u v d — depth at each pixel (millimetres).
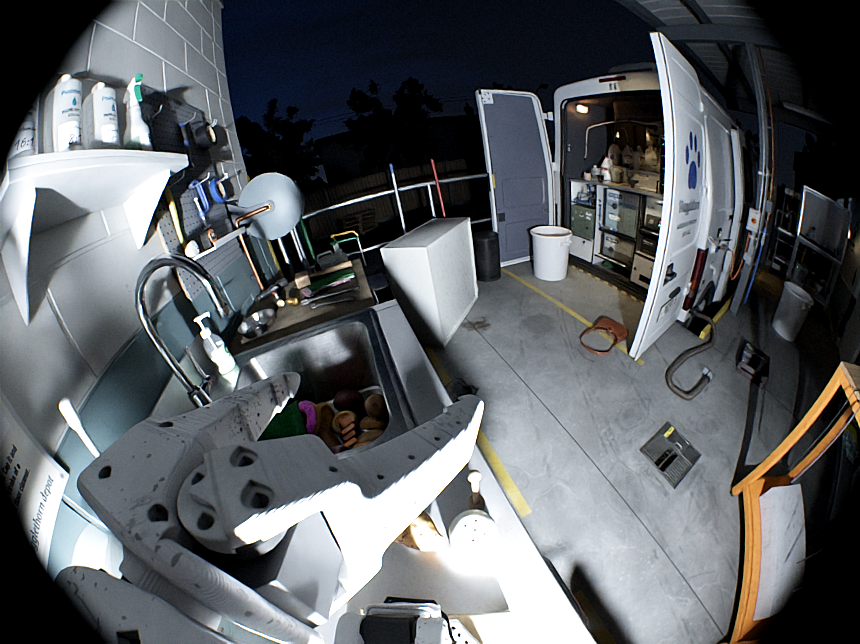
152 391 353
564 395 1374
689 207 989
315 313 823
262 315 844
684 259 1197
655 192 1615
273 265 1500
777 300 1343
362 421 627
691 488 685
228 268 883
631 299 1998
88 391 176
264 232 1073
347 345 711
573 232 2764
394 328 630
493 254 2516
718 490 592
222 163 889
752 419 735
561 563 676
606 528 732
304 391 729
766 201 793
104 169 133
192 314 585
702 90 657
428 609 111
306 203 8265
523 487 1004
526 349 1757
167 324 461
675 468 806
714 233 1245
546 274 2485
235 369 593
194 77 494
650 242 1851
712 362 1189
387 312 700
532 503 930
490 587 186
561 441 1147
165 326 451
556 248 2281
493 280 2619
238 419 72
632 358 1459
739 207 1203
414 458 59
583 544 712
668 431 975
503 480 1054
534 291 2380
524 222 2697
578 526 784
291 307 907
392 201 9205
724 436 780
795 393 599
